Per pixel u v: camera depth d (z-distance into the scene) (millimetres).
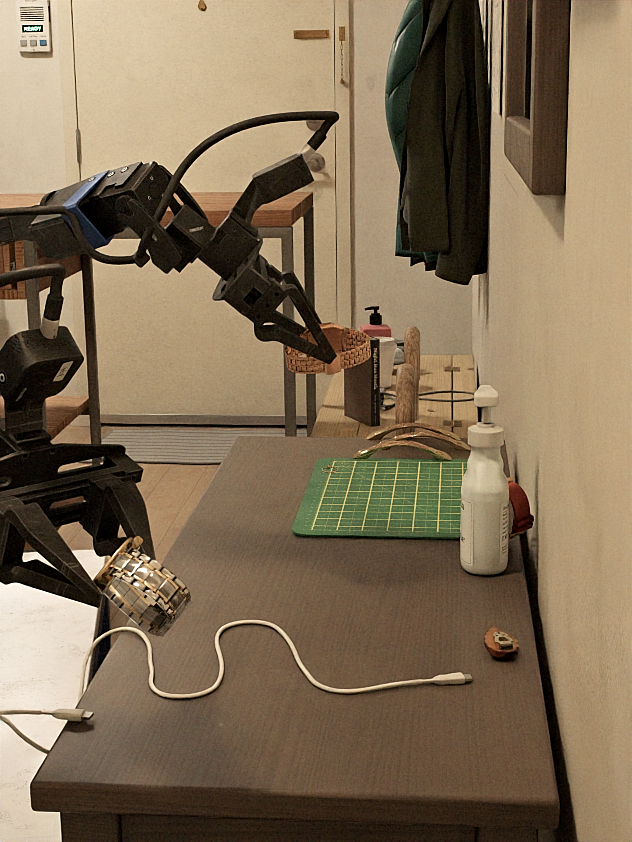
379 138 4983
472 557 1305
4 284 905
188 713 1033
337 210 5041
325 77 4944
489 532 1296
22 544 909
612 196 749
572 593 964
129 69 4999
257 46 4941
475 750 970
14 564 911
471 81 3059
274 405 5235
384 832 941
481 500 1290
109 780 935
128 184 1206
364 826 941
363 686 1075
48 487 932
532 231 1463
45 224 1230
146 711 1037
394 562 1350
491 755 963
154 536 4019
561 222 1087
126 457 991
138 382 5262
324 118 1212
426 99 3038
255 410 5246
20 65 5039
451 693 1061
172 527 4098
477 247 3126
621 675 693
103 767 953
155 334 5214
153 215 1210
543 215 1295
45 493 930
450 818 911
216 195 3354
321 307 5134
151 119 5033
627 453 677
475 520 1296
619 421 710
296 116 1206
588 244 875
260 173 1209
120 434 5161
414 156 3065
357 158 5006
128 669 1112
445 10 2981
